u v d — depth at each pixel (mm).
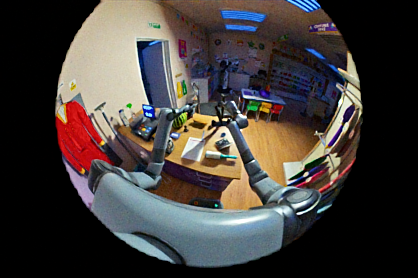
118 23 365
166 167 860
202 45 3264
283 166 1152
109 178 56
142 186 199
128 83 924
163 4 796
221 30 3142
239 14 1402
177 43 1764
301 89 3349
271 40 2921
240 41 3461
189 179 878
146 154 855
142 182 210
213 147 703
